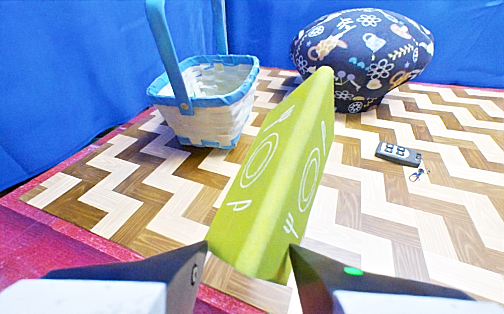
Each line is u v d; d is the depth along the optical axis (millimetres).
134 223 268
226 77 445
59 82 350
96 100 416
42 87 326
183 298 74
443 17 532
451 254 232
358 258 229
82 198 301
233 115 313
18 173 328
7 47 284
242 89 301
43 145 340
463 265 223
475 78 579
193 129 342
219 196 300
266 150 131
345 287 61
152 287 56
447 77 595
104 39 391
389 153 346
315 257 89
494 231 252
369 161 351
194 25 612
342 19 411
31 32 308
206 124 326
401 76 388
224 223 122
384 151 352
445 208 277
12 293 54
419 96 539
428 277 214
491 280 213
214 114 308
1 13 276
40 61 321
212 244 120
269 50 720
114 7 402
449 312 51
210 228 142
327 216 271
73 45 359
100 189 314
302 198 122
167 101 306
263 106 512
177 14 540
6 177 319
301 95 132
